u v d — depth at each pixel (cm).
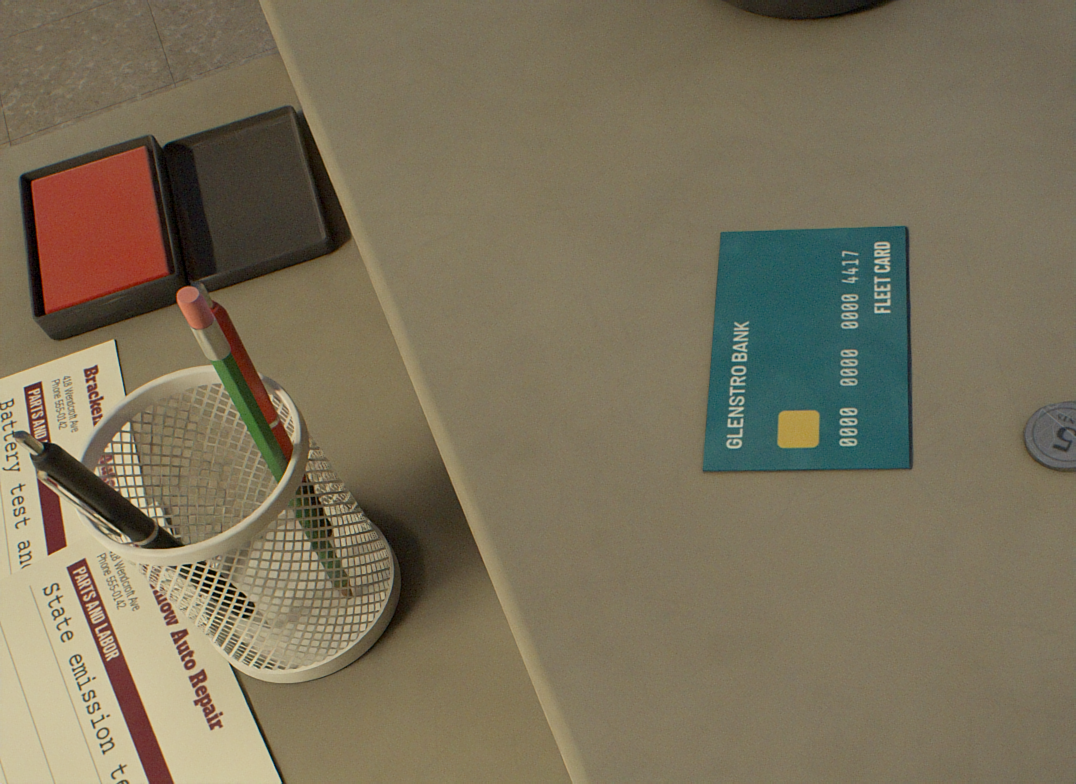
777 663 27.7
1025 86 35.5
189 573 39.6
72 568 50.3
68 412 54.4
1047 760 26.0
